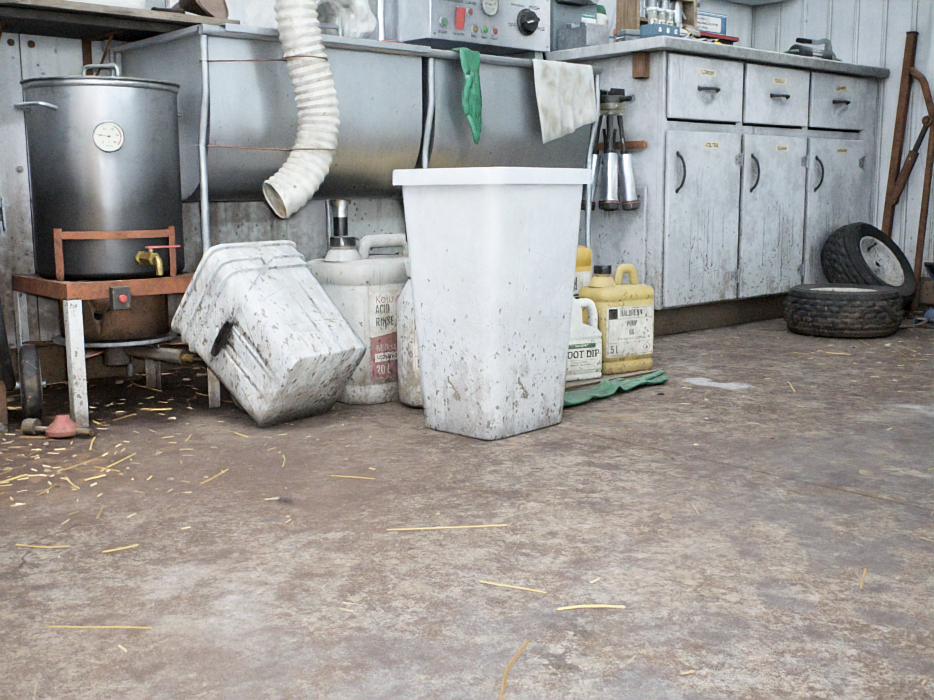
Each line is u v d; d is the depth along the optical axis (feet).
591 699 3.300
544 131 9.929
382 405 7.907
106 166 7.214
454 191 6.549
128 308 7.296
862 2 13.846
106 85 7.136
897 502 5.355
